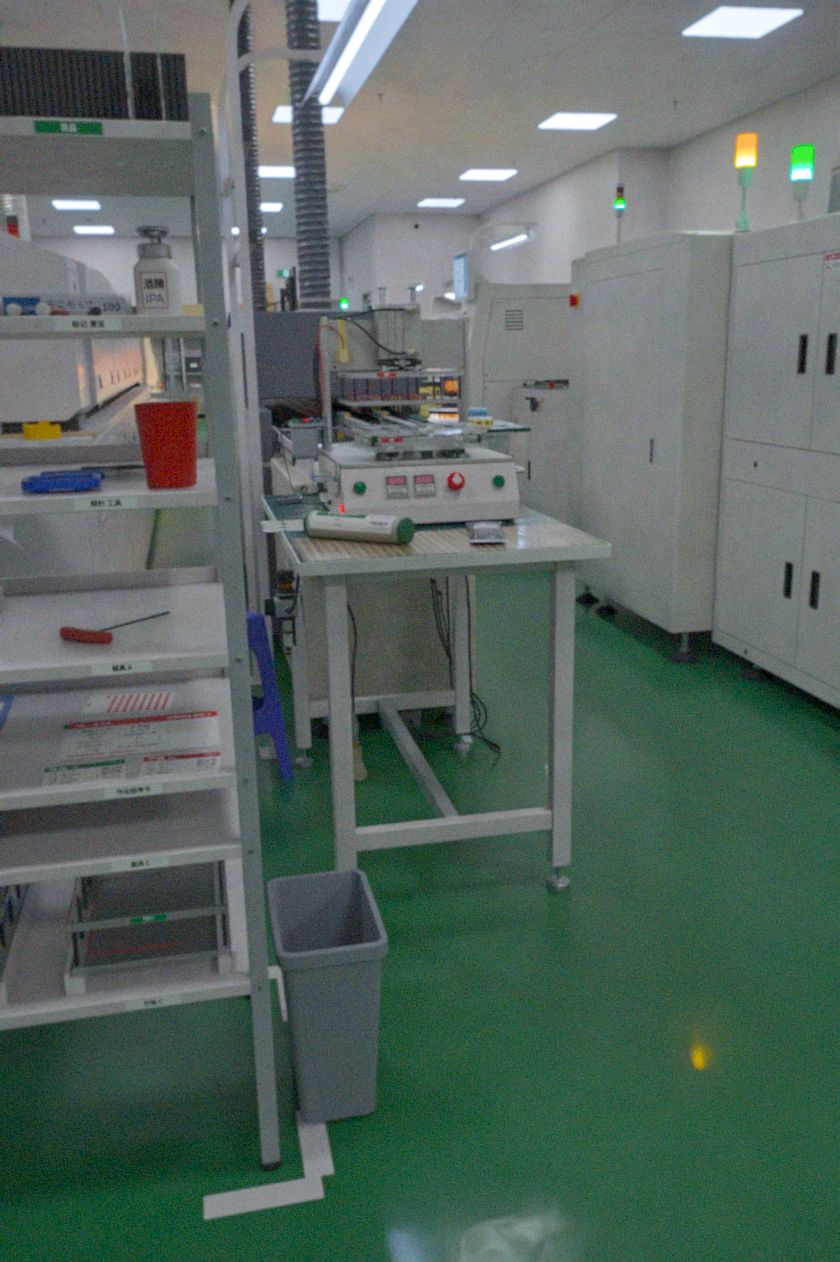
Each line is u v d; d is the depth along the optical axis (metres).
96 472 1.390
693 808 2.660
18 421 3.080
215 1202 1.457
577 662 3.915
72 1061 1.755
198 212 1.187
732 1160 1.514
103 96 1.503
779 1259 1.352
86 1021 1.859
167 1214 1.440
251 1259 1.366
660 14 7.014
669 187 11.789
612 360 4.184
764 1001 1.876
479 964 2.004
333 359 2.533
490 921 2.153
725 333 3.600
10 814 1.494
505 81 8.658
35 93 1.484
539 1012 1.856
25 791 1.316
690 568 3.786
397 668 3.161
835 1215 1.418
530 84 8.766
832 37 7.650
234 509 1.275
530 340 6.243
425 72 8.323
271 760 3.030
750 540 3.538
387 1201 1.453
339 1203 1.451
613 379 4.187
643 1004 1.873
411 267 16.950
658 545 3.889
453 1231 1.402
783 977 1.946
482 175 13.250
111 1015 1.874
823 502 3.114
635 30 7.351
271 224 17.795
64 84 1.489
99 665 1.287
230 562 1.290
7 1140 1.583
